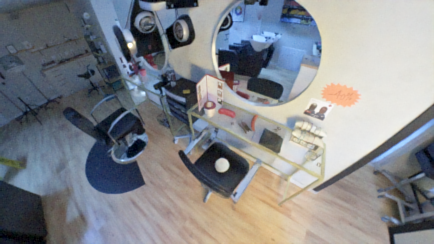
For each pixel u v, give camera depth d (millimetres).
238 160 1208
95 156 1754
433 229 629
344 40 550
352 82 621
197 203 1323
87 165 1643
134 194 1389
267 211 1226
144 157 1757
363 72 566
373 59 513
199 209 1278
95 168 1612
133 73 1946
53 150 1839
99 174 1550
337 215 1117
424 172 847
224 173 1116
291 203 1259
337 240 970
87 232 1086
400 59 445
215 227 1152
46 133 2136
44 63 2727
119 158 1720
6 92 2298
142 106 2640
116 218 1199
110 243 1036
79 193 1367
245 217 1203
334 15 522
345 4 474
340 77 648
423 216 758
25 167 1591
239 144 1647
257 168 920
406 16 366
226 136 1722
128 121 1565
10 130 2227
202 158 1238
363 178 1351
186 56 1315
